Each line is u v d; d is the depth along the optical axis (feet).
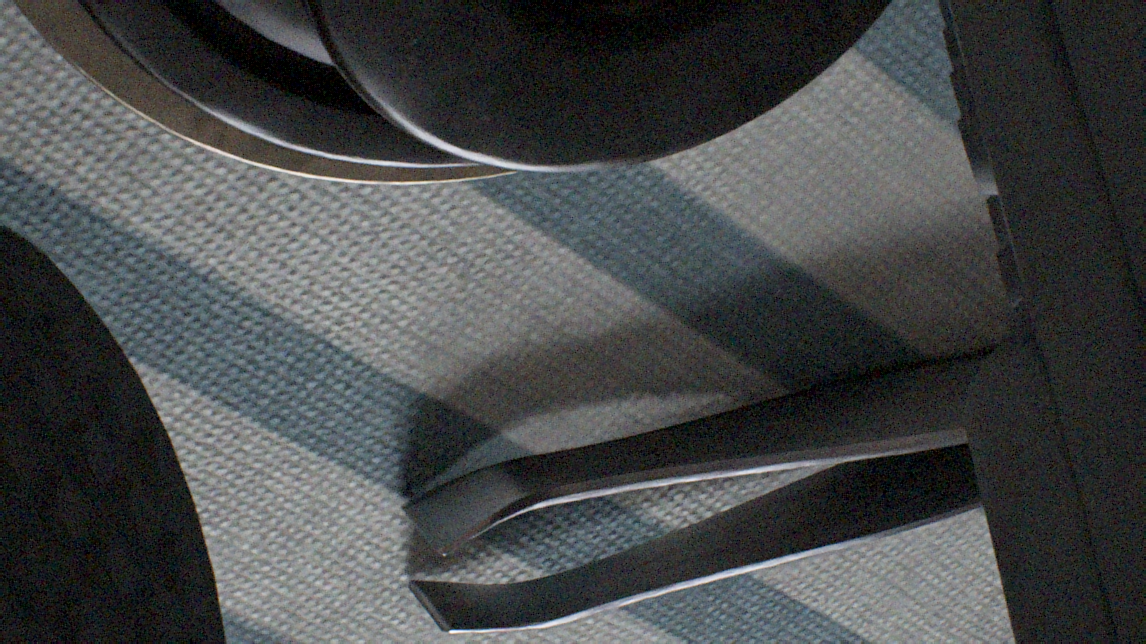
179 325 0.577
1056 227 0.284
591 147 0.439
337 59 0.411
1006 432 0.274
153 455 0.392
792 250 0.626
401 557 0.646
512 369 0.619
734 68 0.439
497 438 0.631
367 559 0.642
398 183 0.503
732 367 0.644
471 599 0.650
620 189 0.596
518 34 0.419
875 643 0.731
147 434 0.395
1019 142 0.293
